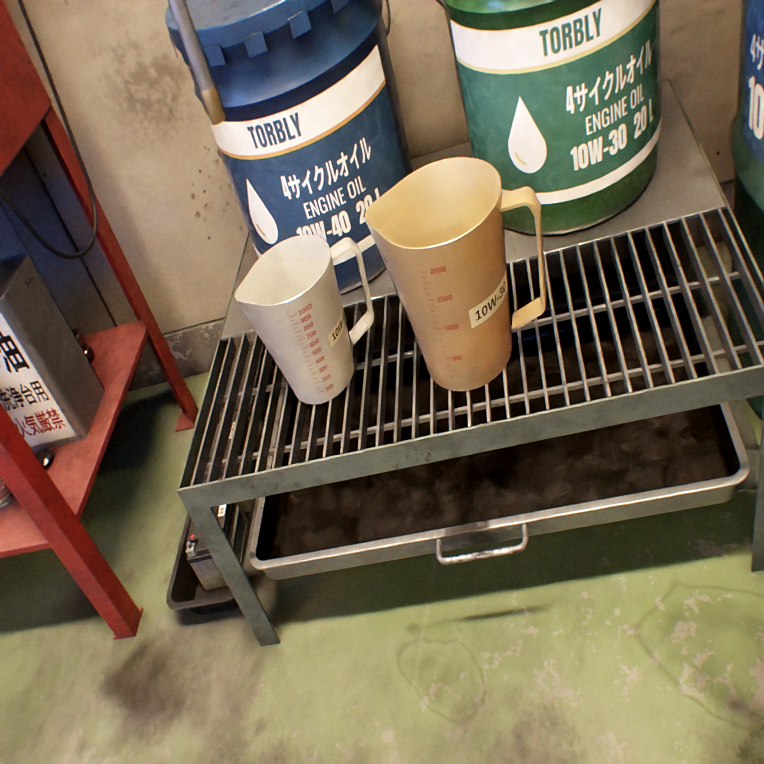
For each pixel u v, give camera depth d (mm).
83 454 1223
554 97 919
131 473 1507
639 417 838
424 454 891
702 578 992
